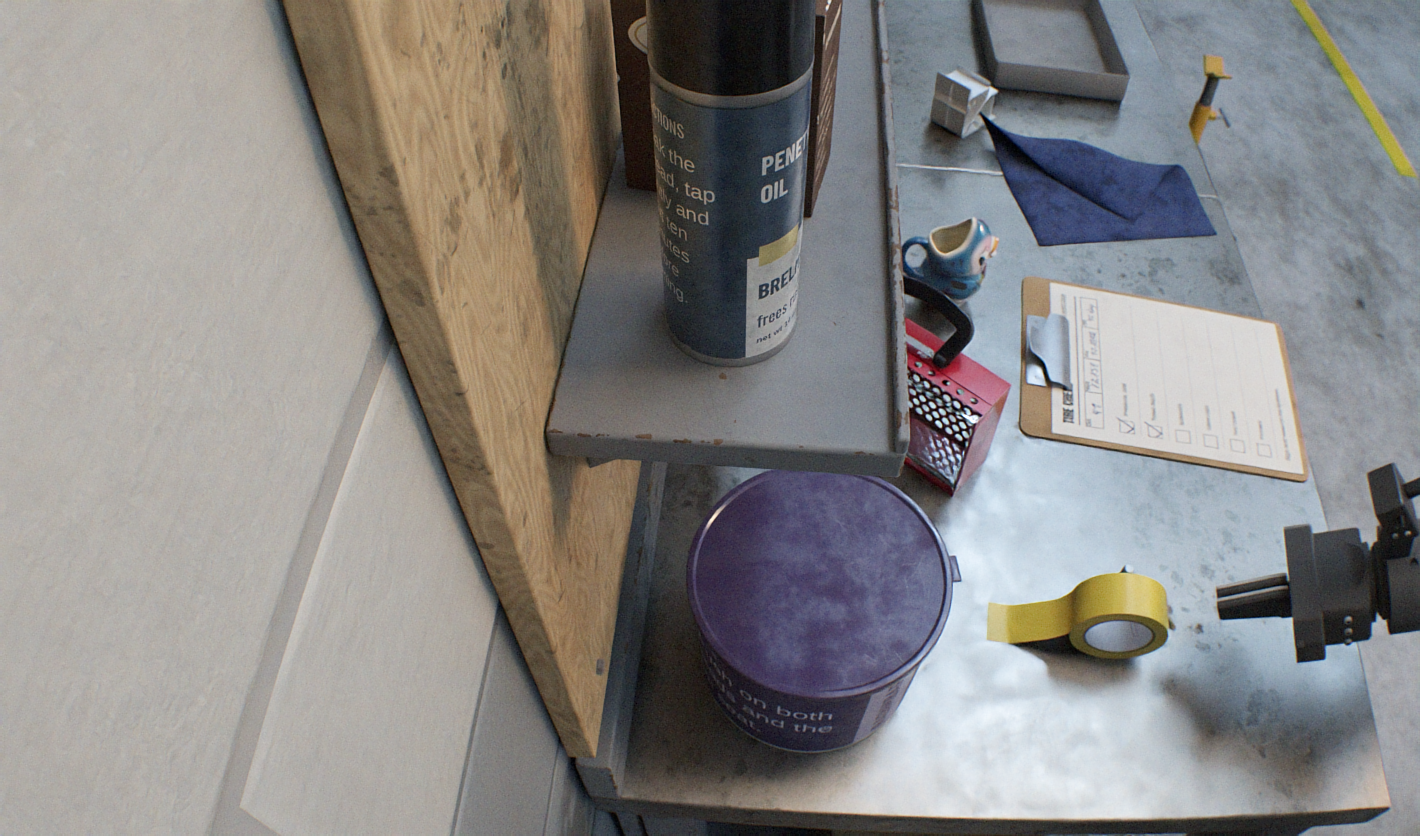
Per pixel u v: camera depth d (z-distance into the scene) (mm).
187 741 208
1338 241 2499
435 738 392
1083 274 1100
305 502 271
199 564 214
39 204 150
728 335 469
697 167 393
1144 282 1095
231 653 230
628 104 522
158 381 194
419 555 369
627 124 533
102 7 158
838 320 506
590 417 468
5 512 147
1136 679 801
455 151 312
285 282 250
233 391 227
